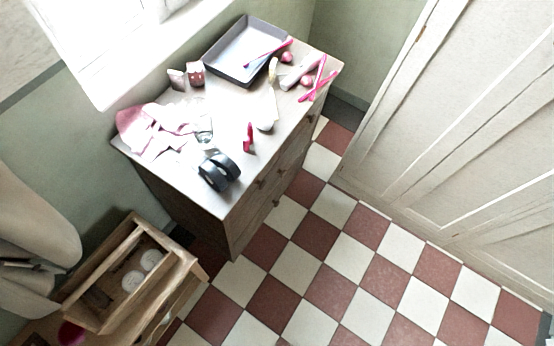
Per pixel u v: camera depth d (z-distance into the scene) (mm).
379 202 1591
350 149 1398
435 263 1551
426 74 928
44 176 734
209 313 1402
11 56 539
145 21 920
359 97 1906
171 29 894
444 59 865
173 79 869
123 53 844
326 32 1692
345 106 1965
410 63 924
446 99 952
